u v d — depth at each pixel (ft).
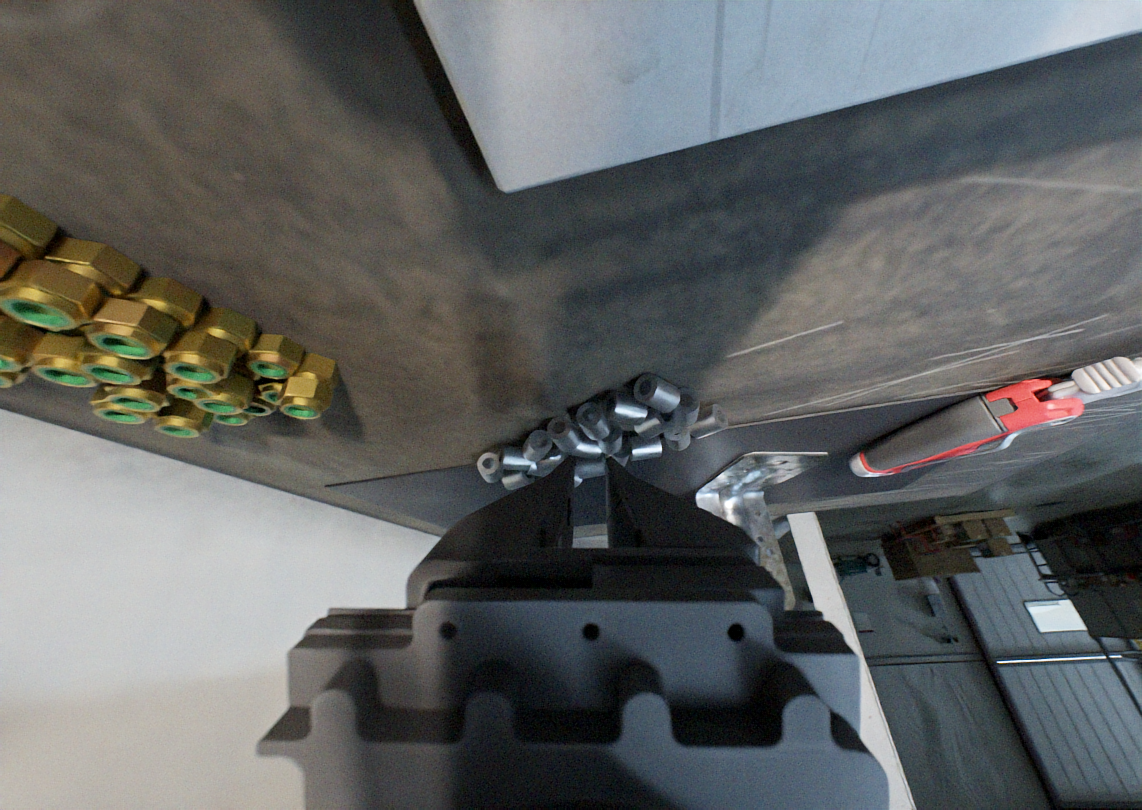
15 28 0.224
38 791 0.566
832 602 1.676
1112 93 0.291
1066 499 18.933
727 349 0.544
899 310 0.494
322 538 1.082
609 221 0.357
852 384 0.655
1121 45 0.265
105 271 0.337
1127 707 29.636
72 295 0.316
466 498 1.052
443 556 0.231
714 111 0.246
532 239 0.368
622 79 0.228
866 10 0.208
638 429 0.661
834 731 0.176
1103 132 0.315
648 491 0.352
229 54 0.239
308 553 1.035
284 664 0.927
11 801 0.544
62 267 0.316
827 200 0.353
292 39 0.235
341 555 1.132
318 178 0.307
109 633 0.661
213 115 0.266
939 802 29.667
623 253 0.389
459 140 0.290
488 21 0.202
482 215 0.344
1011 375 0.664
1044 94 0.288
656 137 0.257
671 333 0.505
